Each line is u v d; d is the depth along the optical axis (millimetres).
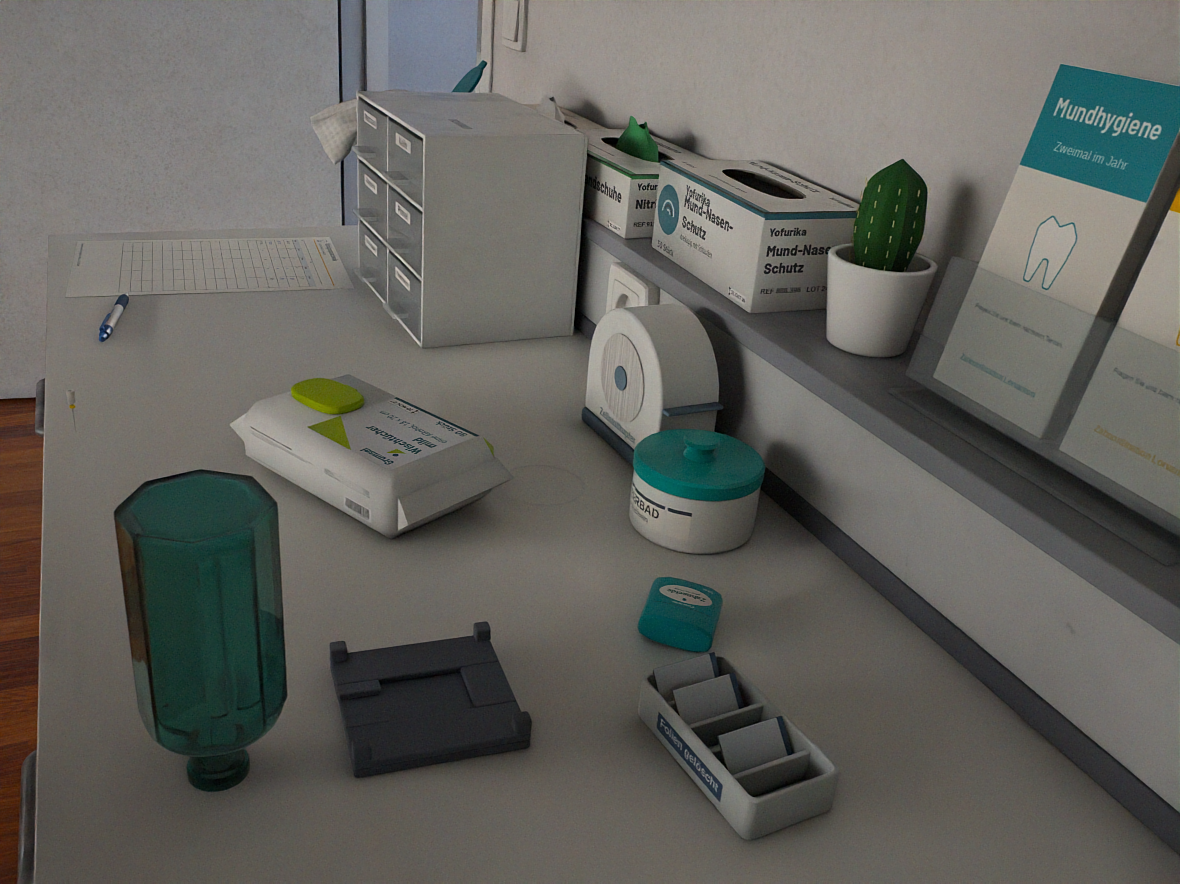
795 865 518
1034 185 685
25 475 2397
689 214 959
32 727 1693
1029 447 682
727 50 1088
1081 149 657
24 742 1663
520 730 569
